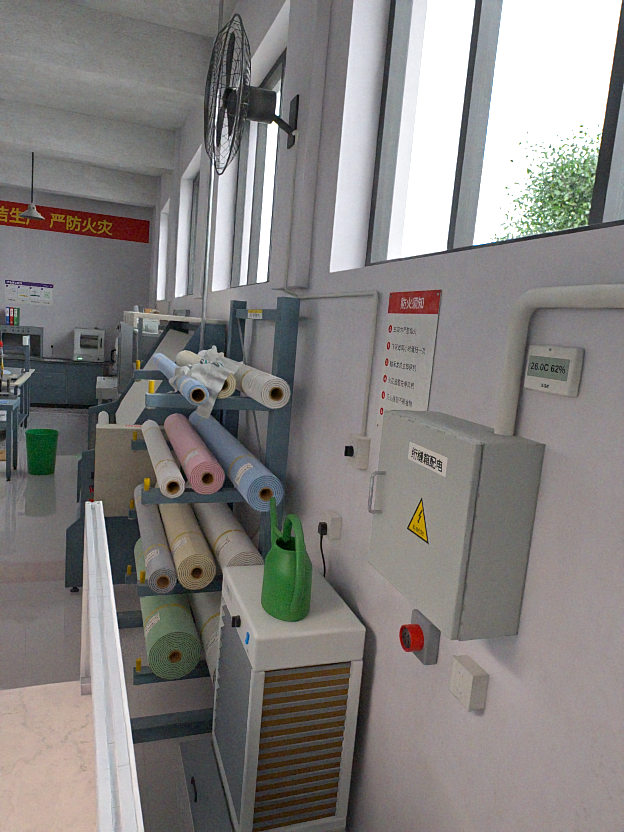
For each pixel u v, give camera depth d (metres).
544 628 1.150
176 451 2.863
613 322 1.017
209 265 4.976
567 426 1.110
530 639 1.186
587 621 1.050
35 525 4.998
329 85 2.378
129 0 4.317
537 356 1.159
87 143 7.003
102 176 9.538
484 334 1.360
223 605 2.121
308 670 1.745
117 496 3.748
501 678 1.266
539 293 1.130
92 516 1.651
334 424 2.212
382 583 1.803
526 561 1.197
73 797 1.391
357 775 1.927
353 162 2.268
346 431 2.103
